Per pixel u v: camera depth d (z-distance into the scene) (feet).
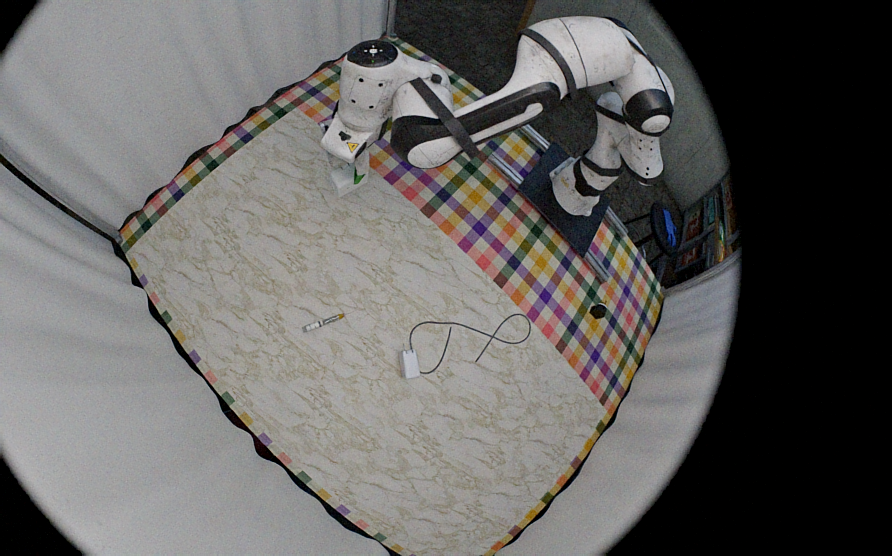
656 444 1.254
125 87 1.864
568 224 2.686
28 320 0.948
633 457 1.437
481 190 2.915
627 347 2.407
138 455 1.073
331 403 2.381
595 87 6.868
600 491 1.532
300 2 2.401
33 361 0.803
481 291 2.630
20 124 1.202
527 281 2.650
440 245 2.753
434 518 2.039
